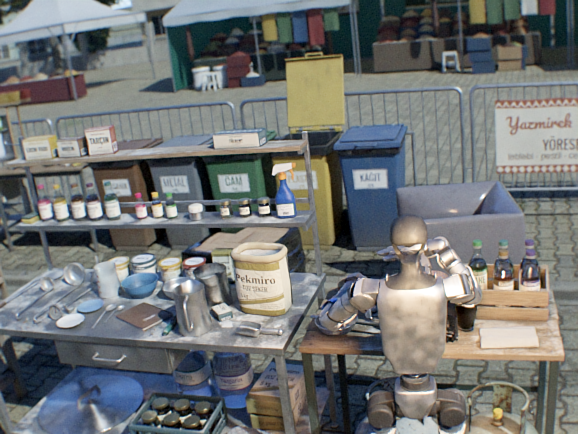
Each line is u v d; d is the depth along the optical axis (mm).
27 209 6595
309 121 5548
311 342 2353
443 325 1900
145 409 2851
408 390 2012
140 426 2696
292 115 5591
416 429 2493
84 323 2655
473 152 5787
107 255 5800
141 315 2646
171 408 2941
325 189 5118
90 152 2860
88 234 6468
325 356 2982
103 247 6031
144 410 2842
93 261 5700
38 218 3096
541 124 5520
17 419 3432
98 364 2597
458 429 2083
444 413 2022
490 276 2525
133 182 5558
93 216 2950
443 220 3565
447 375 3427
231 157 5181
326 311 2077
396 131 5009
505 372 3374
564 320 3795
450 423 2041
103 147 2842
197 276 2703
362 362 3655
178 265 2937
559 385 3186
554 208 5649
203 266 2722
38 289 3063
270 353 2318
